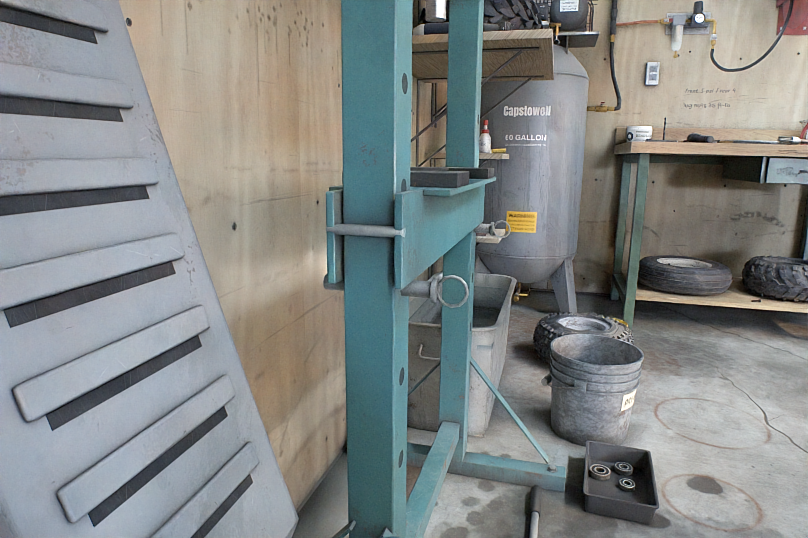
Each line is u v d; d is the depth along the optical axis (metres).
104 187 0.402
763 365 1.844
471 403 1.342
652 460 1.257
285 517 0.520
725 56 2.418
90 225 0.386
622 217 2.629
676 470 1.214
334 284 0.604
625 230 2.711
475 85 1.010
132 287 0.409
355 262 0.569
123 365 0.376
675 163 2.509
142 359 0.394
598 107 2.283
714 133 2.484
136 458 0.366
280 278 0.935
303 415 1.063
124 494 0.354
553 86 2.147
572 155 2.250
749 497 1.105
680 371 1.795
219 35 0.716
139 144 0.456
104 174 0.402
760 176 1.976
